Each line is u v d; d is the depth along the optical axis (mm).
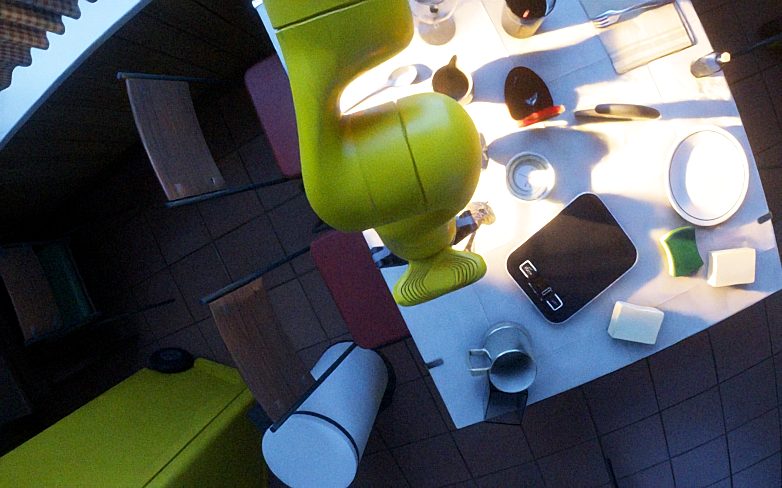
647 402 1508
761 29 1094
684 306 725
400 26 177
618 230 712
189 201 862
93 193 1819
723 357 1412
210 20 1068
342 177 209
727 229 682
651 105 673
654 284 731
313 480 1144
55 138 1184
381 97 766
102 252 1868
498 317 802
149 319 1881
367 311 1161
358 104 776
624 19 651
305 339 1730
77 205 1853
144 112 829
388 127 207
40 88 883
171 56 1146
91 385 2074
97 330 1975
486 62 719
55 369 2126
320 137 196
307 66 179
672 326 737
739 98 1232
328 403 1214
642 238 721
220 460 1374
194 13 995
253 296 973
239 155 1637
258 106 1111
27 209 1553
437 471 1741
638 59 660
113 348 1724
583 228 723
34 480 900
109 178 1774
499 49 709
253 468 1702
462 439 1688
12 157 1112
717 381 1434
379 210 221
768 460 1435
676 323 734
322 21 164
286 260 1112
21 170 1224
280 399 920
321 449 1114
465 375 836
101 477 1003
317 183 209
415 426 1714
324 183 209
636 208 714
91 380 2065
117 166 1697
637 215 716
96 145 1416
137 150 1659
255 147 1617
